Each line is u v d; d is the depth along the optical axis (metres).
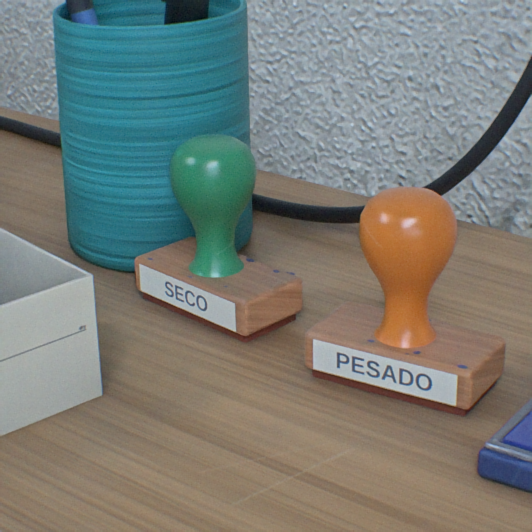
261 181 0.573
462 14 0.546
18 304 0.367
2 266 0.423
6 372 0.371
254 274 0.441
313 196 0.555
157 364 0.417
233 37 0.465
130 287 0.472
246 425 0.381
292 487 0.350
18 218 0.538
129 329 0.441
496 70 0.544
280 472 0.357
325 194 0.557
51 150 0.621
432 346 0.389
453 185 0.476
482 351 0.386
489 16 0.538
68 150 0.480
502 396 0.393
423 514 0.336
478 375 0.379
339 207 0.511
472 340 0.392
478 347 0.388
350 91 0.597
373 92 0.589
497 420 0.380
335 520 0.335
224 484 0.352
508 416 0.381
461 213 0.579
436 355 0.384
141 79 0.452
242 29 0.471
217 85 0.464
